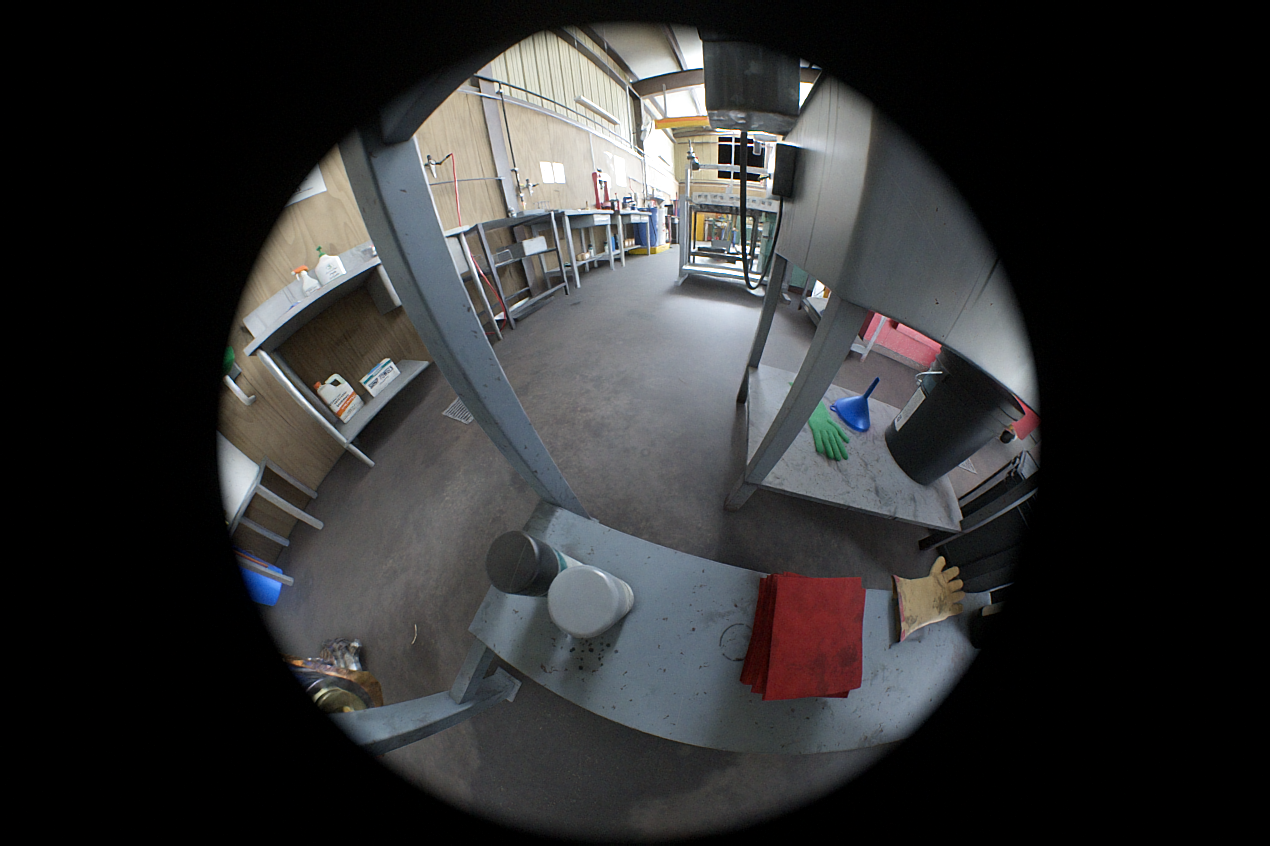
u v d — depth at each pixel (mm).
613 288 2176
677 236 5501
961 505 322
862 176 70
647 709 193
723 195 1335
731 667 221
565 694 210
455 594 485
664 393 975
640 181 3488
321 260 392
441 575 519
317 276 448
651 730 170
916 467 368
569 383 1079
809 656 168
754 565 510
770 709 162
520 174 1420
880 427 527
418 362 1085
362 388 1005
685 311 1597
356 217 495
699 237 7179
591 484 719
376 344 1025
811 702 149
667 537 592
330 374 752
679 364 1113
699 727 165
